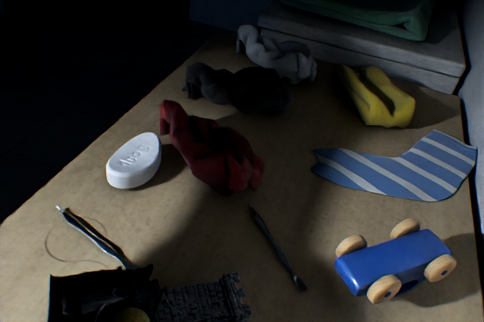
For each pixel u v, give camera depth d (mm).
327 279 453
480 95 746
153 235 470
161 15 3036
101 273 332
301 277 451
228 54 848
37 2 3119
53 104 2140
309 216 523
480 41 862
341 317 419
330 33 903
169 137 612
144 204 505
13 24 2788
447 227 537
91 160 554
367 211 542
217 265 449
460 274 480
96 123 2060
